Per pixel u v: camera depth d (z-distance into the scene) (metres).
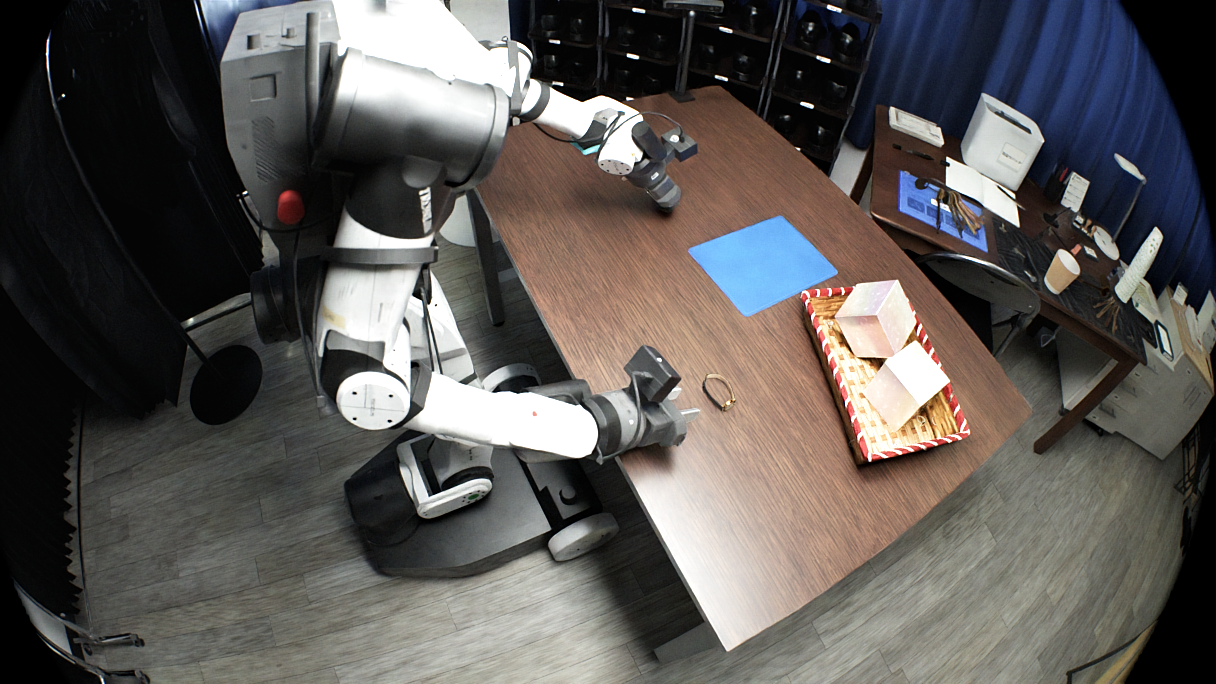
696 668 1.320
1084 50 1.058
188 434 1.668
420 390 0.578
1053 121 1.380
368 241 0.434
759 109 1.760
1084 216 1.380
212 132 2.078
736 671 1.310
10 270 0.745
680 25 1.873
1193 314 1.144
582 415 0.686
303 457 1.656
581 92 2.098
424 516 1.294
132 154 0.928
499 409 0.648
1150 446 1.533
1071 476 1.603
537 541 1.426
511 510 1.424
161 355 1.405
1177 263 1.217
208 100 1.943
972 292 1.346
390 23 0.477
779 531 0.803
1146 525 1.384
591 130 1.366
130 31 0.670
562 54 2.093
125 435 1.632
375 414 0.535
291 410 1.758
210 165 1.643
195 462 1.605
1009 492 1.591
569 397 0.716
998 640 1.265
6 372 0.907
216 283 1.870
